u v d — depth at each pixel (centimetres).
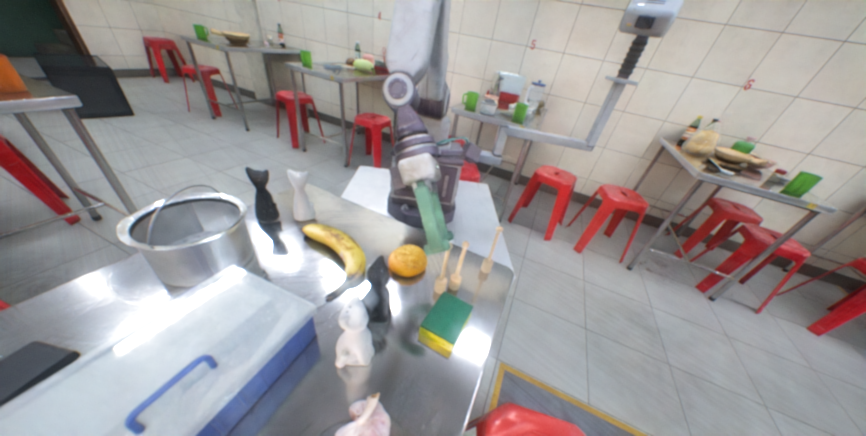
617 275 180.7
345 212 63.0
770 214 209.2
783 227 209.9
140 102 296.7
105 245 135.1
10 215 141.0
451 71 251.3
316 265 48.5
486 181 271.1
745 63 176.1
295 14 285.8
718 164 158.2
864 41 153.9
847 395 132.2
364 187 95.5
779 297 189.3
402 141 37.0
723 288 168.0
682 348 139.6
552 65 218.0
